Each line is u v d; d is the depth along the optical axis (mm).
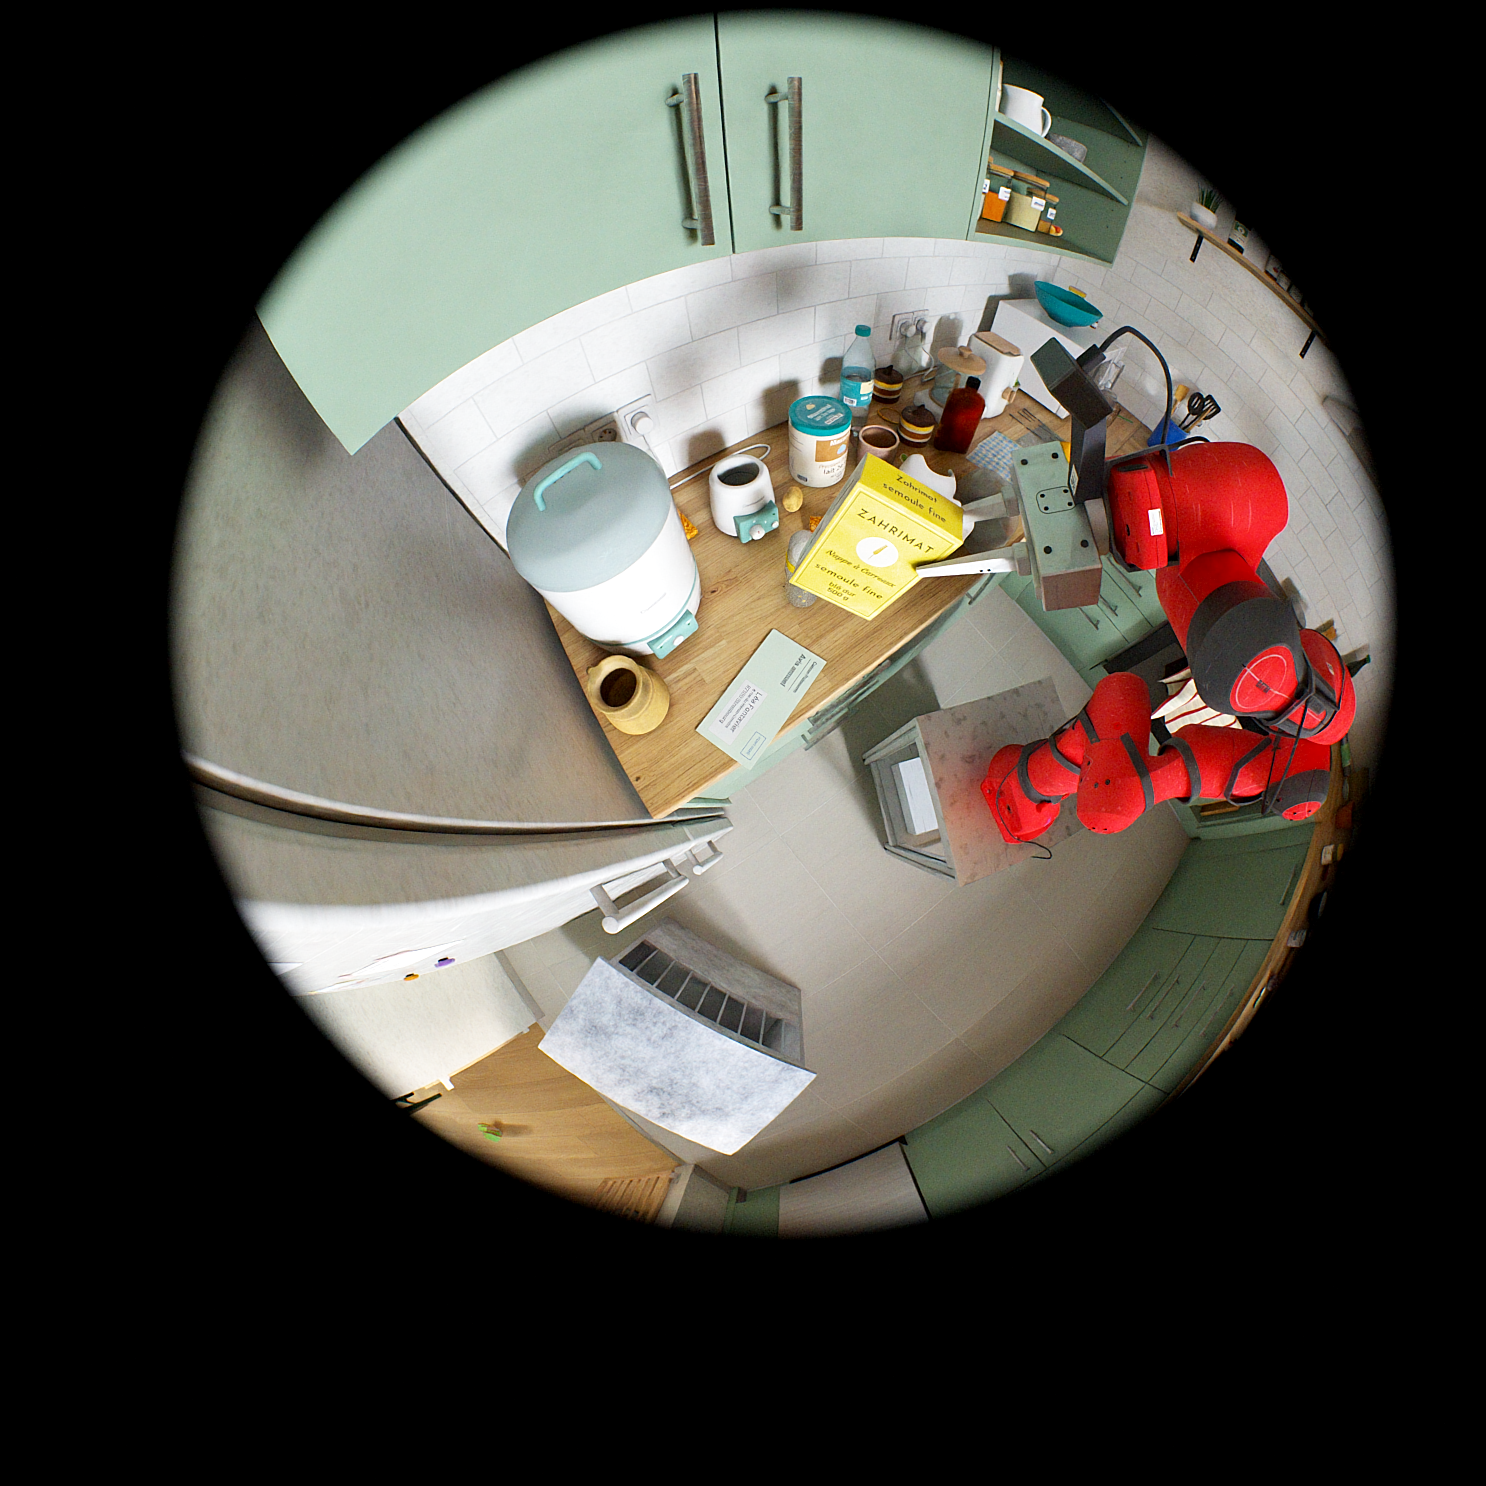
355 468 237
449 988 675
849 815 1376
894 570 352
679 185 192
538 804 330
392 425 347
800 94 119
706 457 906
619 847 434
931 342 994
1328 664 120
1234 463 146
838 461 789
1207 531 178
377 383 166
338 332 108
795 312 693
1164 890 1041
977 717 820
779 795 1416
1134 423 1047
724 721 635
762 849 1329
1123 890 1108
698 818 982
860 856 1307
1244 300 346
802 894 1252
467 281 163
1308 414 342
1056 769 552
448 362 204
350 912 75
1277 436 520
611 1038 586
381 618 227
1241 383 562
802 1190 418
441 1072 327
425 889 135
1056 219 575
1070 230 571
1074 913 1108
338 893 75
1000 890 1203
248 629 78
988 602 1739
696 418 788
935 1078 827
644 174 169
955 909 1189
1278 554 704
